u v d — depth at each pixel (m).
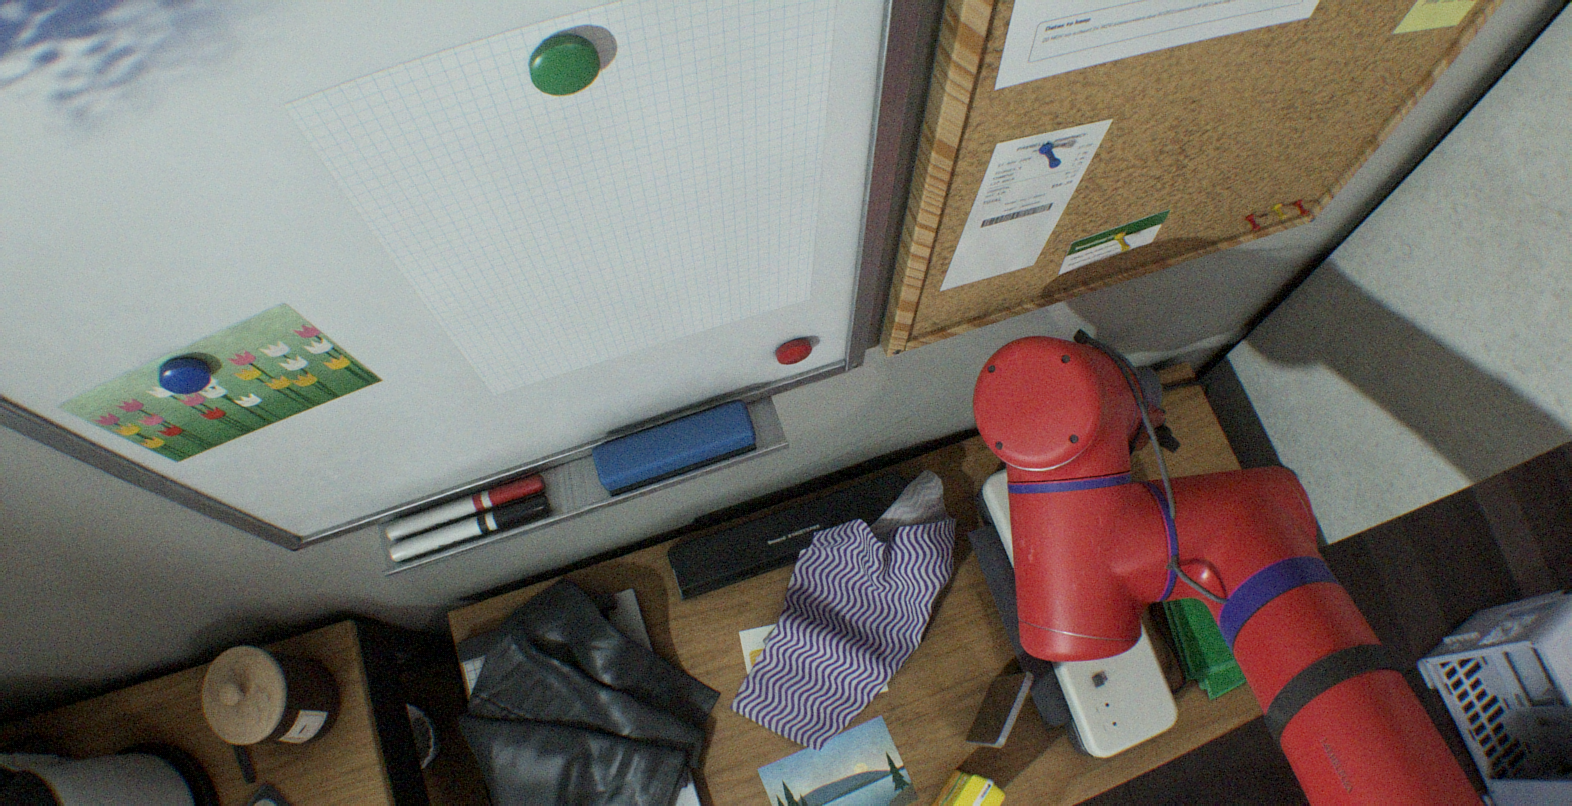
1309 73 0.492
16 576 0.527
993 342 0.799
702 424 0.642
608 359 0.544
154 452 0.439
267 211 0.315
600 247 0.428
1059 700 0.890
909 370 0.791
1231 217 0.678
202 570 0.647
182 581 0.653
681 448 0.635
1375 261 0.806
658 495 0.880
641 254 0.447
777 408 0.765
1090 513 0.614
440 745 1.152
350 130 0.296
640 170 0.384
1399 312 0.793
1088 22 0.384
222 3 0.225
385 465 0.568
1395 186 0.782
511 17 0.279
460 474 0.628
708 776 0.901
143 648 0.776
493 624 0.962
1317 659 0.504
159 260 0.311
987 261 0.600
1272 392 1.058
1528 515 1.727
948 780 0.888
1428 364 0.772
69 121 0.234
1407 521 1.733
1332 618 0.520
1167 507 0.626
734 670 0.944
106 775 0.671
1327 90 0.520
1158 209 0.615
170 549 0.588
